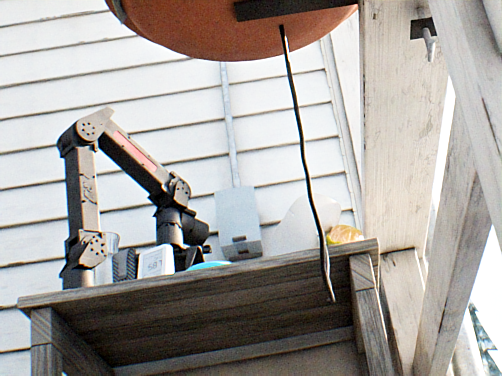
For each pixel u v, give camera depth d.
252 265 1.515
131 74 2.308
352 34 2.378
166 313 1.600
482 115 0.669
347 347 1.889
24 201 2.065
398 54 1.279
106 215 2.060
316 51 2.372
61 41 2.356
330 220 1.643
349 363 1.862
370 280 1.519
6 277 1.945
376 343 1.450
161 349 1.769
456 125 0.909
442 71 1.344
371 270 1.530
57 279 1.948
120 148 1.831
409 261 1.902
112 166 2.130
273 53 1.306
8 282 1.937
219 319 1.685
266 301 1.658
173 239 1.773
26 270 1.961
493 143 0.647
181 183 1.887
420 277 1.880
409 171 1.603
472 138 0.718
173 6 1.152
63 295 1.464
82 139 1.751
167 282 1.489
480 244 1.016
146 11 1.166
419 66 1.318
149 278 1.492
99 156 2.149
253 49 1.267
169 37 1.217
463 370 1.872
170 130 2.212
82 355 1.599
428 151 1.554
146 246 2.018
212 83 2.291
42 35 2.370
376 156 1.526
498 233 0.674
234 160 2.122
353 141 2.176
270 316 1.731
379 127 1.444
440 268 1.172
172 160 2.148
